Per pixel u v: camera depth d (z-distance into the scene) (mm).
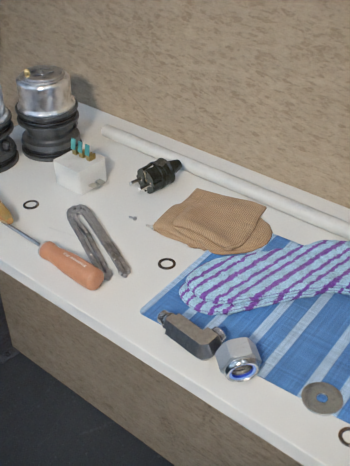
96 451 1567
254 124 878
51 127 911
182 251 768
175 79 933
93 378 1595
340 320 671
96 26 988
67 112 911
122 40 966
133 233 797
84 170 850
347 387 600
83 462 1543
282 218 822
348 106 771
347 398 590
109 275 723
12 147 925
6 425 1629
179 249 771
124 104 1032
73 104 923
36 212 835
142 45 944
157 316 677
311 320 671
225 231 775
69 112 911
